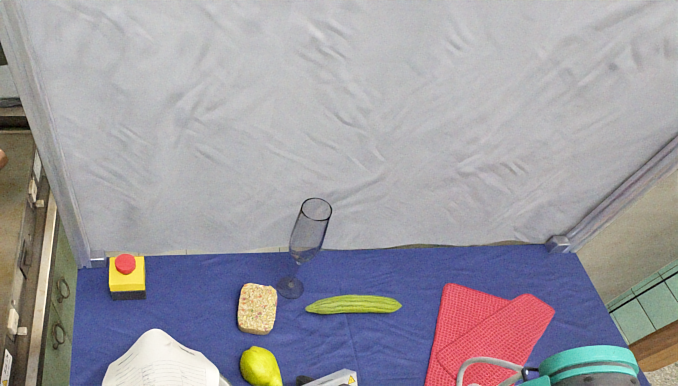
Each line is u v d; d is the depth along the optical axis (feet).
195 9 1.882
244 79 2.128
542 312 3.009
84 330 2.898
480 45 2.067
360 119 2.373
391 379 2.801
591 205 3.043
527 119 2.445
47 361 3.681
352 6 1.919
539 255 3.269
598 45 2.145
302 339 2.911
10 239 3.191
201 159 2.531
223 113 2.282
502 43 2.070
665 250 3.933
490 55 2.109
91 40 1.970
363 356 2.868
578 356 1.238
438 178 2.738
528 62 2.174
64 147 2.409
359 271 3.165
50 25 1.904
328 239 3.162
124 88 2.145
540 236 3.267
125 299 2.995
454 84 2.213
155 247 3.129
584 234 3.112
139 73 2.078
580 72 2.245
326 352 2.873
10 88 3.682
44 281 3.484
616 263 4.049
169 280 3.087
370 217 2.976
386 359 2.862
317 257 3.210
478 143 2.552
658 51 2.185
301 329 2.943
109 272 2.889
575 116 2.437
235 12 1.893
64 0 1.836
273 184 2.716
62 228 4.331
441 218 3.070
